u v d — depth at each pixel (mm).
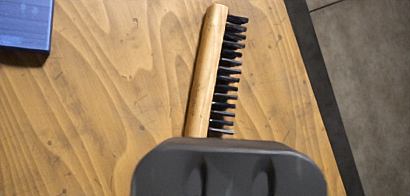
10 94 321
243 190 89
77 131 339
